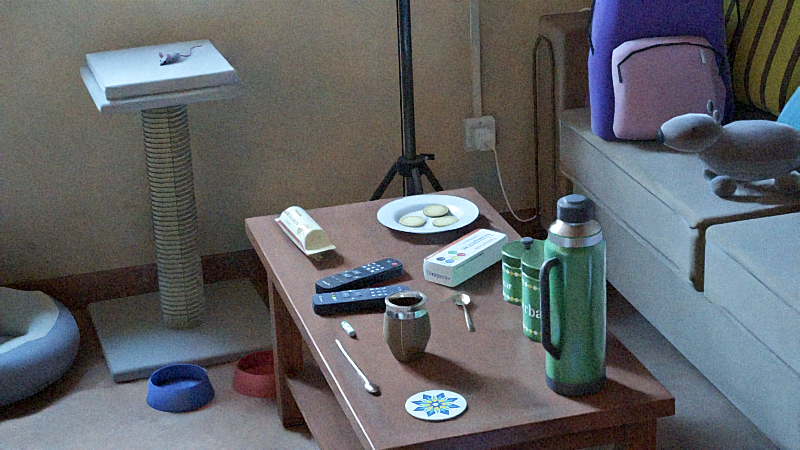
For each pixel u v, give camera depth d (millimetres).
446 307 2814
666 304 3330
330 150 3936
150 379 3445
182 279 3653
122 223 3857
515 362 2615
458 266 2884
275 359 3292
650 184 3241
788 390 2867
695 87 3365
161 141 3538
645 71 3352
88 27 3680
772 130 3110
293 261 3024
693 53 3345
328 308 2806
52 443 3306
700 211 3084
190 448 3264
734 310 2951
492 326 2739
